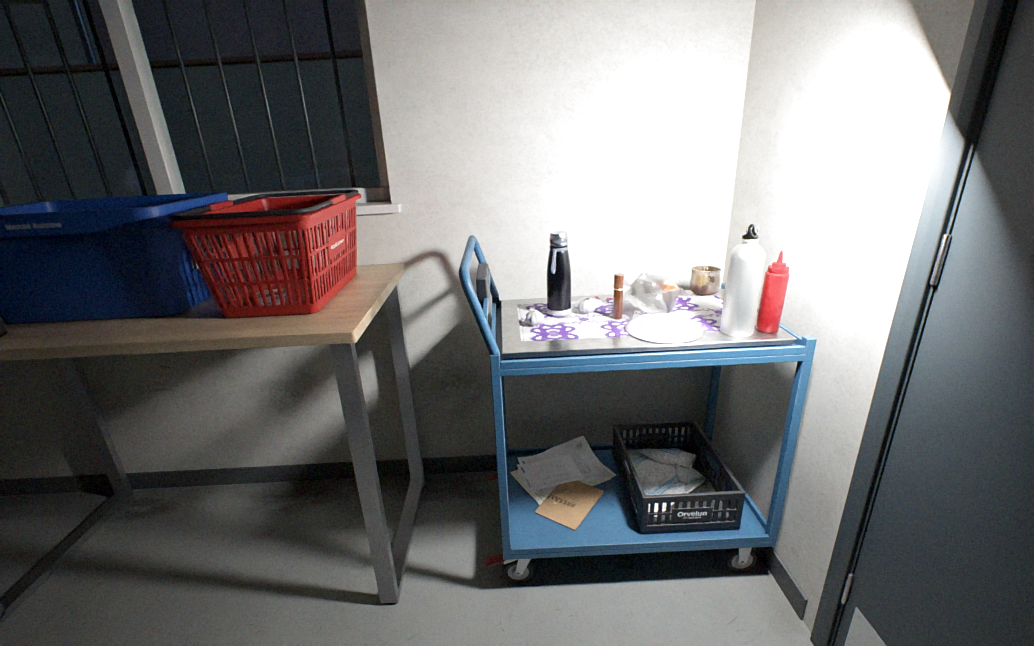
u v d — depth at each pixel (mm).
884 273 1016
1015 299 759
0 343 1154
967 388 847
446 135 1579
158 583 1602
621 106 1556
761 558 1579
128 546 1760
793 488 1390
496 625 1406
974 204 817
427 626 1414
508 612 1443
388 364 1875
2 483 2036
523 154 1604
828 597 1234
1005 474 789
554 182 1638
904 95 944
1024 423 755
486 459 2034
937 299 897
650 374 1910
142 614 1496
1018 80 739
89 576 1642
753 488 1624
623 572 1554
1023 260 745
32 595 1582
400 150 1593
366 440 1265
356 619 1446
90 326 1239
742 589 1477
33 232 1151
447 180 1630
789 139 1324
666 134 1589
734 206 1656
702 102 1556
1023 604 771
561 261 1393
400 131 1572
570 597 1480
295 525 1818
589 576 1546
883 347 1029
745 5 1461
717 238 1717
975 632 855
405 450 2020
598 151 1605
